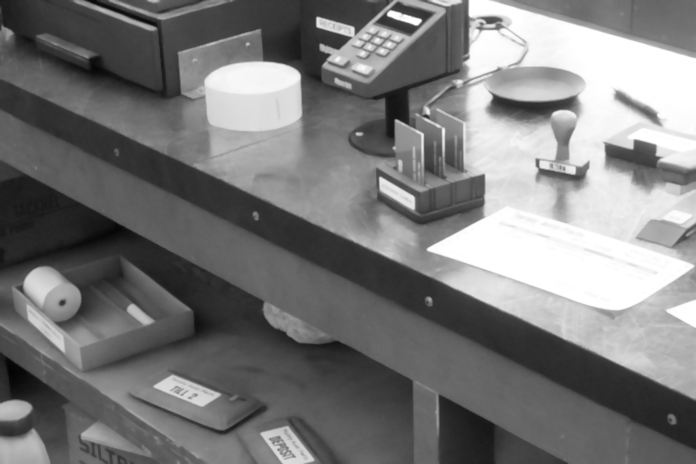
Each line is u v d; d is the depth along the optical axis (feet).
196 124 6.915
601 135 6.651
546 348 5.194
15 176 9.329
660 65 7.391
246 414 7.844
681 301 5.323
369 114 6.954
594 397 5.091
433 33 6.446
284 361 8.354
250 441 7.601
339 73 6.409
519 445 7.568
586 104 6.976
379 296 5.828
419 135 5.879
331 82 6.462
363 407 7.919
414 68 6.435
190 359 8.405
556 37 7.799
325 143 6.672
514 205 6.054
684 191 5.749
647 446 5.004
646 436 4.994
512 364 5.378
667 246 5.694
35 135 7.484
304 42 7.349
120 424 8.091
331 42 7.219
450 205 5.979
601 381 5.044
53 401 10.710
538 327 5.200
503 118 6.860
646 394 4.910
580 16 18.607
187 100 7.184
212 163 6.519
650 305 5.305
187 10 7.147
